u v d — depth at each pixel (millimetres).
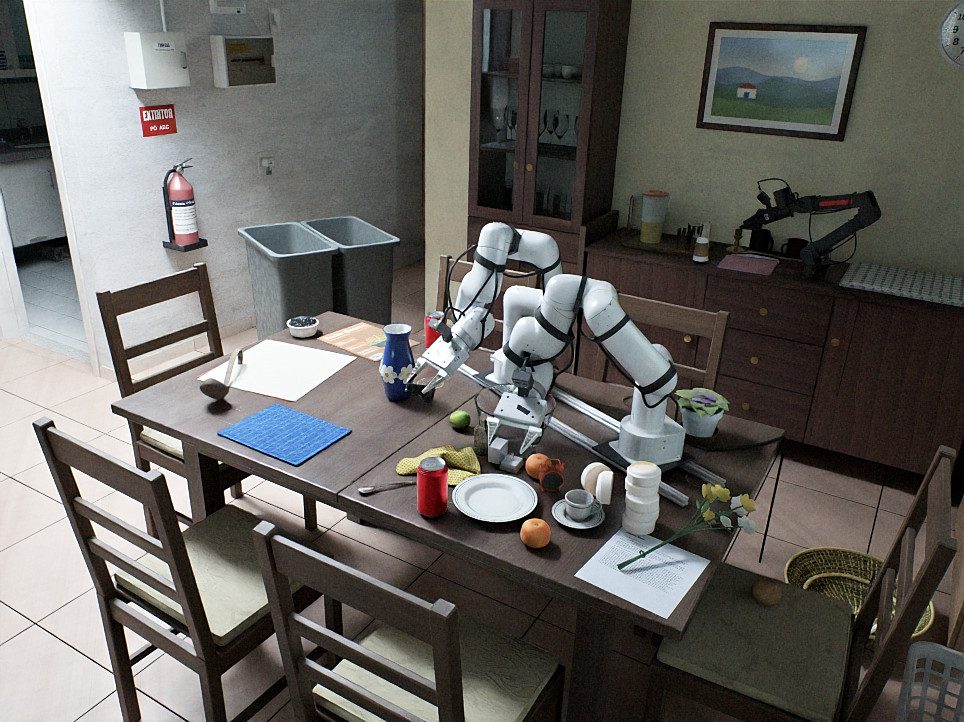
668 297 3415
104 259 3781
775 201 3171
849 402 3167
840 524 3032
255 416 2088
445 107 4192
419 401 2207
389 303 3440
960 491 3228
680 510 1752
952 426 2998
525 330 1806
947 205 3158
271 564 1375
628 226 3836
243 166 4389
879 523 3045
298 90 4614
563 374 2402
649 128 3671
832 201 3016
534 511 1732
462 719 1316
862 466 3436
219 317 4495
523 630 2459
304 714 1578
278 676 2261
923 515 1735
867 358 3075
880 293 3036
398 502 1749
